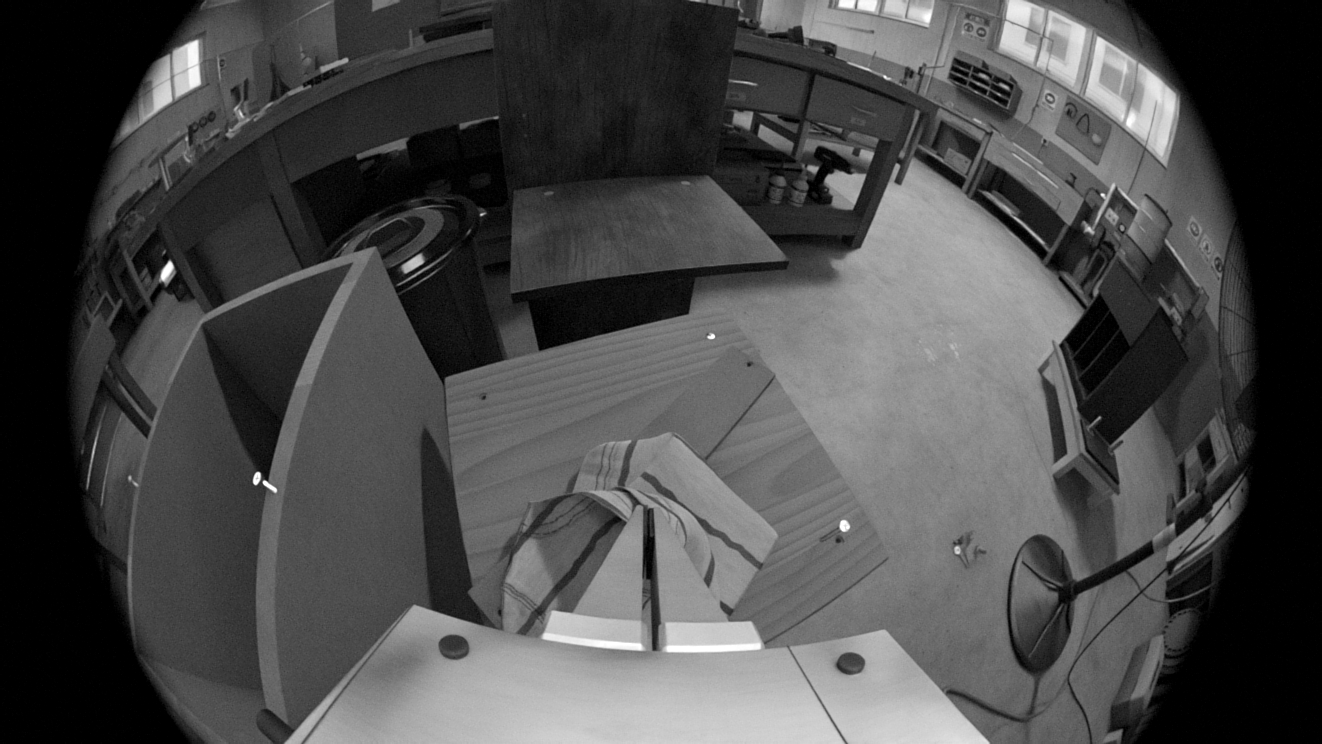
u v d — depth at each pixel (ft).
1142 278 3.527
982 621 1.640
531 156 1.548
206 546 0.422
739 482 0.895
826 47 2.380
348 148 1.847
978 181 8.378
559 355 1.101
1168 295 2.604
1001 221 8.487
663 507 0.681
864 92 2.698
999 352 3.612
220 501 0.567
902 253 4.782
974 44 6.622
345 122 1.673
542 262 1.261
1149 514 1.828
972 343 3.622
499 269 3.553
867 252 4.571
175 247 1.092
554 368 1.068
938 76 9.154
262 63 2.869
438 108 1.989
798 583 0.738
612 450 0.828
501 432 0.920
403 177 4.203
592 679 0.166
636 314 2.631
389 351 0.868
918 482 2.406
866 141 7.145
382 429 0.776
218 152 0.925
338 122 1.637
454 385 0.995
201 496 0.470
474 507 0.784
